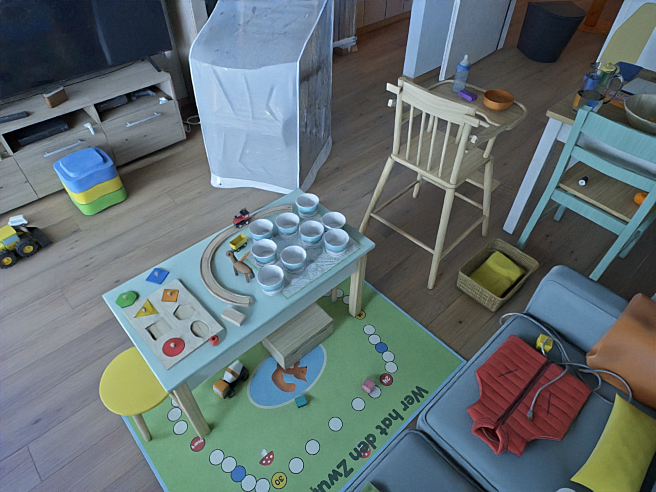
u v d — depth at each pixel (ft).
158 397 4.770
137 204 8.545
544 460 3.897
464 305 6.809
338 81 12.401
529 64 13.226
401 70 12.923
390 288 7.050
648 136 5.144
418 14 11.001
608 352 4.351
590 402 4.269
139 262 7.451
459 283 6.921
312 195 5.926
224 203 8.567
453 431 4.099
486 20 12.414
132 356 5.125
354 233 5.687
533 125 10.679
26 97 8.235
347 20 13.066
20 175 8.058
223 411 5.589
